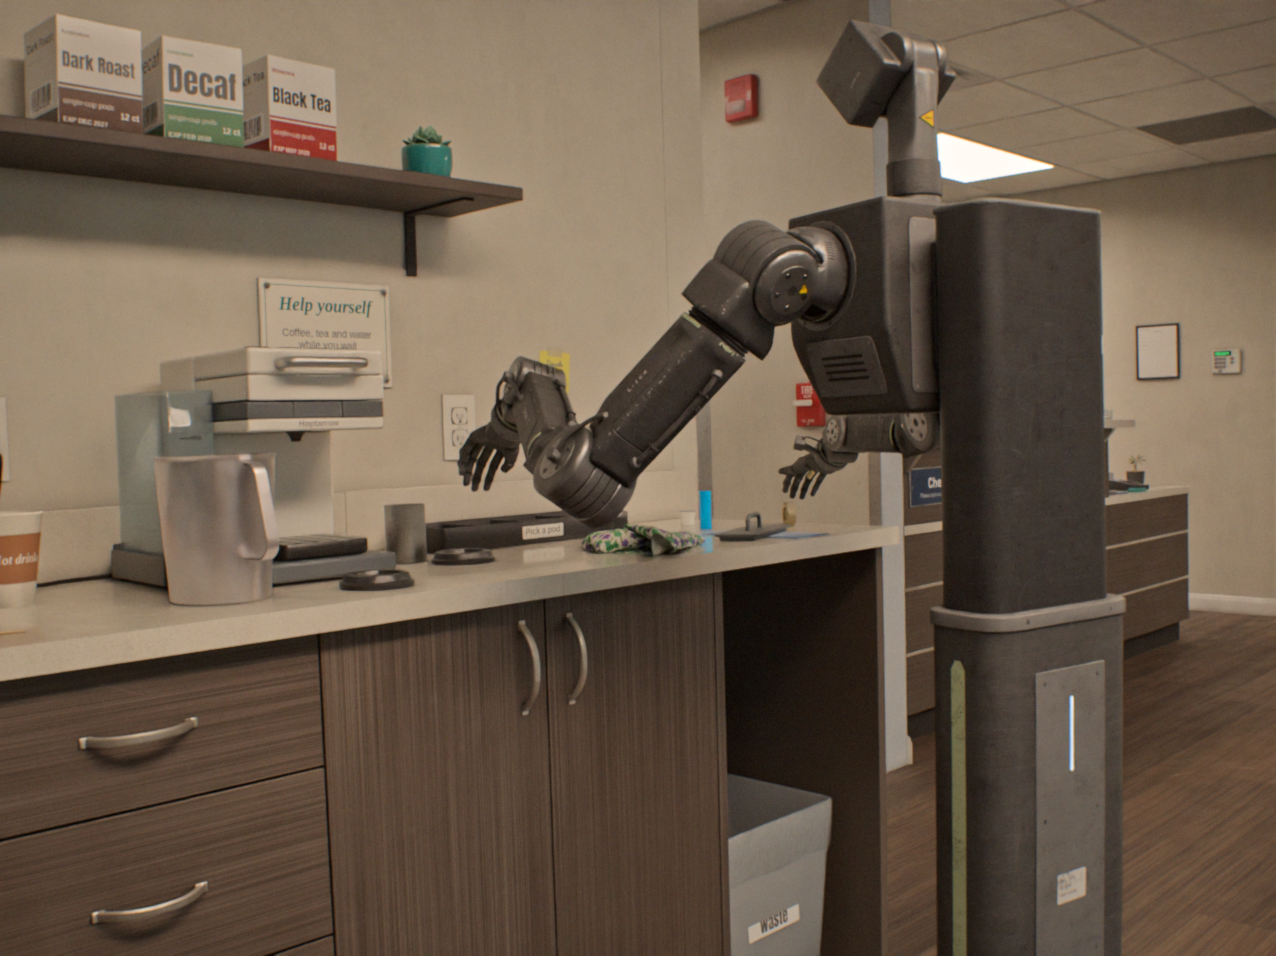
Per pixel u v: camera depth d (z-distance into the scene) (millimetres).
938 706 1312
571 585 1644
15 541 1423
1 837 1160
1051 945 1293
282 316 1933
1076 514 1319
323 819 1412
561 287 2356
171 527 1400
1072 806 1304
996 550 1262
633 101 2487
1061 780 1293
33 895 1181
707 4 3916
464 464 1801
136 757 1256
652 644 1795
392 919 1480
